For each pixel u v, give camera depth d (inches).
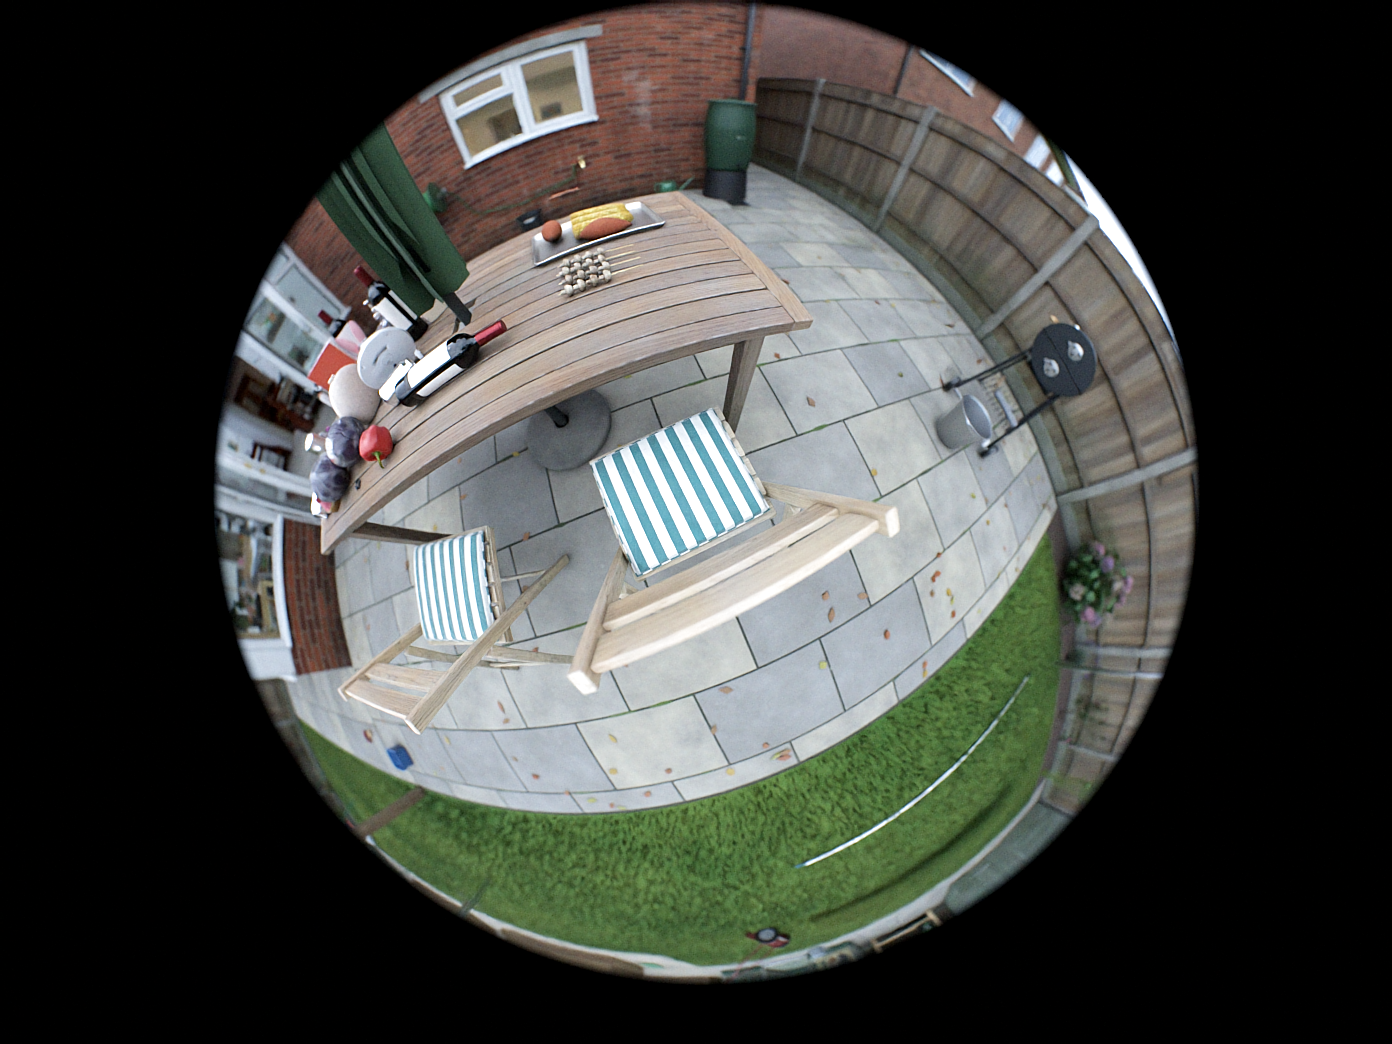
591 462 25.28
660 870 21.84
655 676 36.00
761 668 36.83
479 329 16.44
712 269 18.19
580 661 9.30
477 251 63.06
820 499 16.17
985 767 25.76
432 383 13.45
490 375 15.09
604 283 17.49
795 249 63.84
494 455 43.66
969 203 30.48
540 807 25.64
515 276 18.48
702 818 28.07
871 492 44.47
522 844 19.64
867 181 59.08
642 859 23.01
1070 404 34.39
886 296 60.62
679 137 50.28
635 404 46.85
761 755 32.57
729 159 55.10
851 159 55.04
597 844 23.67
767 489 24.92
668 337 15.95
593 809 27.25
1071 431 36.27
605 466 24.18
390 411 14.52
